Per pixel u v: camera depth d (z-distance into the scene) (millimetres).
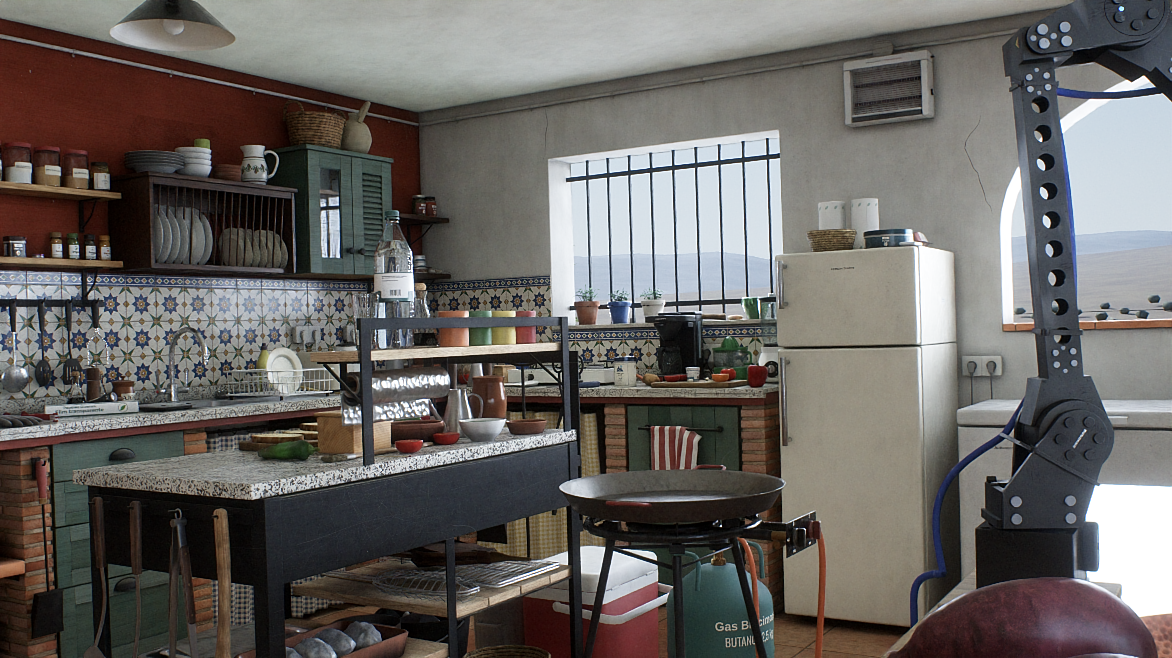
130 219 4315
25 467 3449
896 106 4648
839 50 4782
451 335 2647
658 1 4113
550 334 5595
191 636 2122
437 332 5986
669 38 4647
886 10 4303
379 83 5313
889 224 4679
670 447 4515
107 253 4269
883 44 4641
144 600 3811
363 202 5243
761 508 2293
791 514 4256
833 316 4156
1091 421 979
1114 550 1258
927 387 4092
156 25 3158
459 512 2557
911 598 1095
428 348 2503
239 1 3942
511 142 5717
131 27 3100
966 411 3900
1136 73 1018
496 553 2891
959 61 4512
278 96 5181
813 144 4853
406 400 2507
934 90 4568
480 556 2898
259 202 4991
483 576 2889
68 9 3949
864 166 4733
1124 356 4200
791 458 4253
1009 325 4409
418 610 2604
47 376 4096
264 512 2057
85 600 3609
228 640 2062
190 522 2177
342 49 4660
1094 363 4258
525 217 5677
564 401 2952
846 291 4127
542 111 5611
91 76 4339
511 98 5713
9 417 3433
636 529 2373
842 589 4152
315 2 3989
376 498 2321
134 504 2200
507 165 5732
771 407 4428
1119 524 1414
